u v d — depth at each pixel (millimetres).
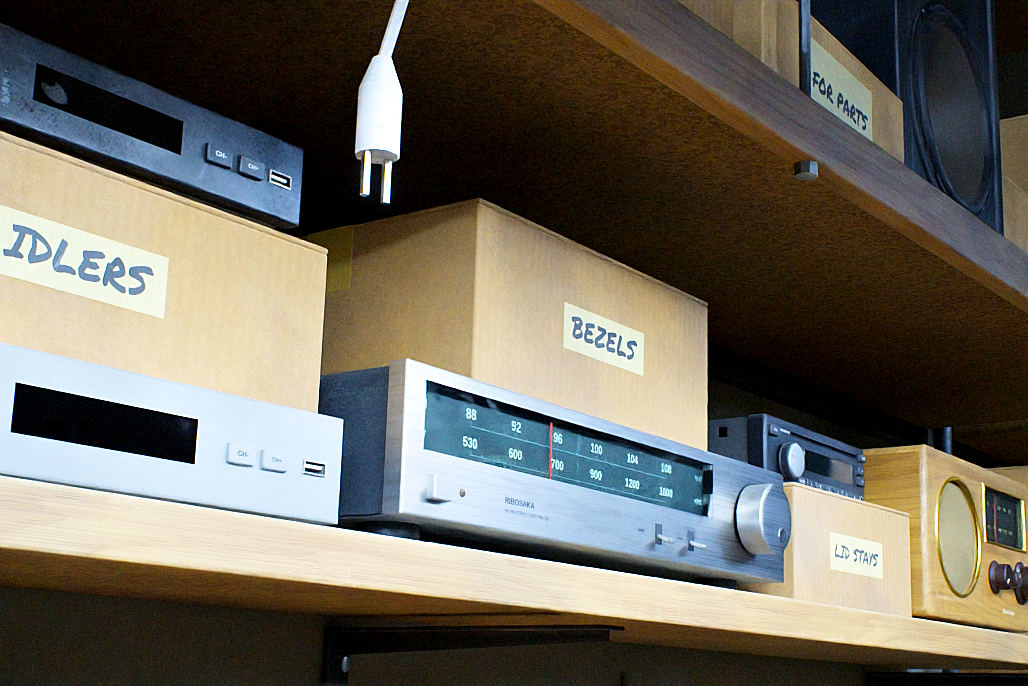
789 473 1149
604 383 925
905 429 1867
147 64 882
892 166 1040
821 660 1676
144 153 666
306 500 697
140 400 631
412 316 854
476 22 814
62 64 637
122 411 628
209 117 699
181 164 683
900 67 1227
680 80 830
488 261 841
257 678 1016
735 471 1020
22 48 622
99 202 645
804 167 944
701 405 1021
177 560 608
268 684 1023
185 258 680
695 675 1461
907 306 1352
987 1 1452
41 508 560
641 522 914
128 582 806
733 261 1233
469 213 843
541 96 911
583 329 912
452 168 1038
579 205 1107
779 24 1006
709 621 934
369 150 594
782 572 1062
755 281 1288
